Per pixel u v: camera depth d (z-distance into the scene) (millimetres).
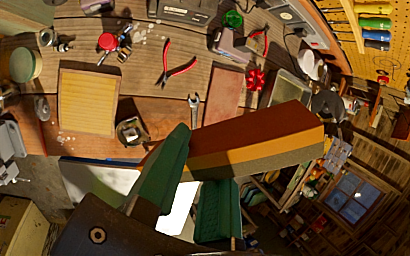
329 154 1361
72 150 287
